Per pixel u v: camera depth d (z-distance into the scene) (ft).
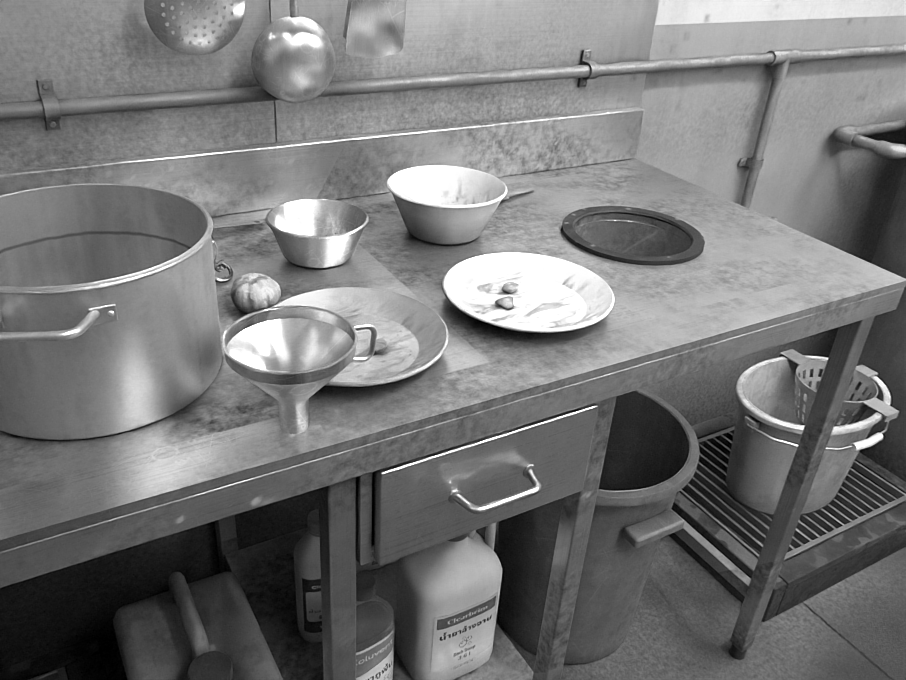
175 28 3.404
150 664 3.866
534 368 2.979
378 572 4.908
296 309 2.597
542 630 3.988
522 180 4.804
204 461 2.414
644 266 3.831
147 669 3.841
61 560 2.218
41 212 2.845
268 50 3.565
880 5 5.952
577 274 3.575
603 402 3.222
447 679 4.243
